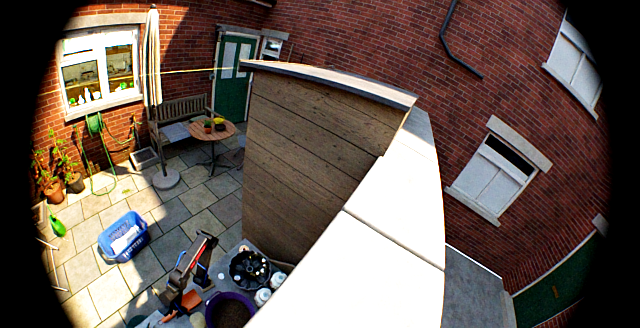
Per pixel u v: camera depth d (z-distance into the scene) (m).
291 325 0.178
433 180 0.621
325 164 0.760
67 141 1.172
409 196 0.482
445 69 2.127
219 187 2.582
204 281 0.772
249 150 0.971
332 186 0.786
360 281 0.252
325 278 0.242
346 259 0.278
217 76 3.091
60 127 1.021
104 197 1.590
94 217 1.337
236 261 1.040
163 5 1.517
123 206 1.669
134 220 1.521
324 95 0.646
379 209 0.401
